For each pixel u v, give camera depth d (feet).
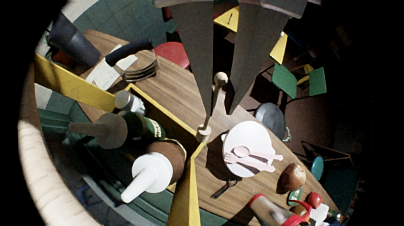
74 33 0.378
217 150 0.860
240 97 0.248
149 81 0.871
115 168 0.776
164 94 0.870
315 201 0.704
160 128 0.670
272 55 1.833
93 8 0.672
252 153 0.665
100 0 0.645
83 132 0.175
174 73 0.895
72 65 0.775
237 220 0.807
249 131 0.719
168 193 0.797
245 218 0.814
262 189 0.856
